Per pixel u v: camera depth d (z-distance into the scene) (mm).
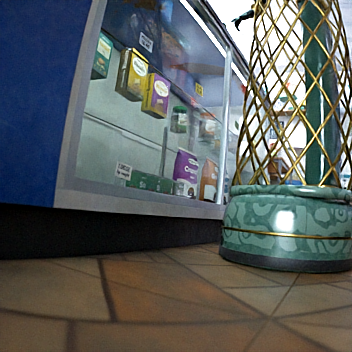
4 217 467
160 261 682
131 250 779
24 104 449
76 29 528
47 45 475
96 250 666
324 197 660
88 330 254
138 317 308
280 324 307
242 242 727
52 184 508
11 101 427
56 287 374
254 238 701
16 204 488
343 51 4305
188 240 1065
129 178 716
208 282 510
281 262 651
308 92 705
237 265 715
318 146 738
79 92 553
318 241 637
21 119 446
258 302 399
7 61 411
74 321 270
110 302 347
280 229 665
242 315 339
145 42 744
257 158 792
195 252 897
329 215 648
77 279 433
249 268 682
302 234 644
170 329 282
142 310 333
